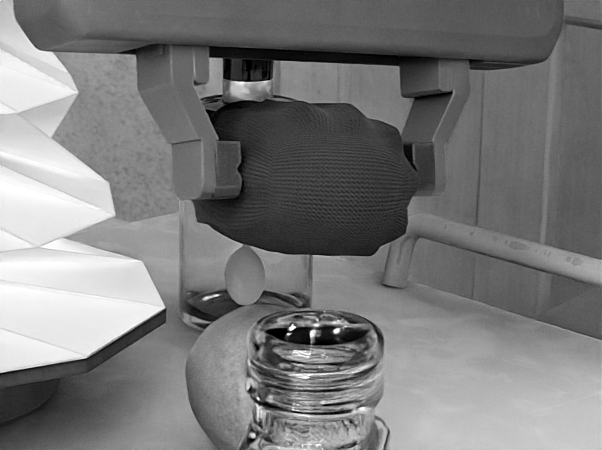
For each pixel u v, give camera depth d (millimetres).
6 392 596
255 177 484
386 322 707
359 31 496
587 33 1745
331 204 483
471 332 692
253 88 676
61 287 584
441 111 524
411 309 724
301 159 482
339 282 766
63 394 632
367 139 489
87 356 559
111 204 610
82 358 558
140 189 2820
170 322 714
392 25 502
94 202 596
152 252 822
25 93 571
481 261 1926
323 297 744
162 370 655
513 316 711
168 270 791
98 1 452
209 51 504
